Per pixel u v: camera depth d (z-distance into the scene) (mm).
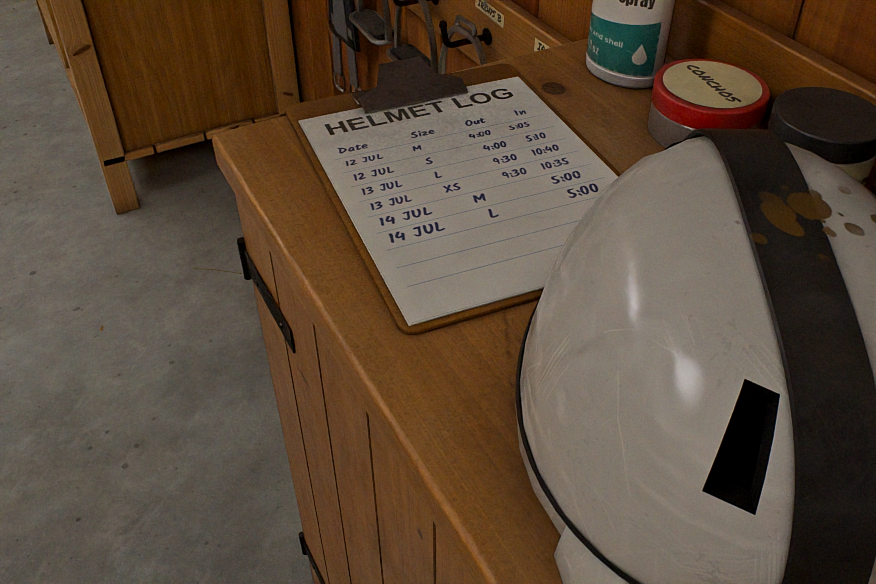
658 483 349
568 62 835
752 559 333
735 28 753
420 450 482
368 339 548
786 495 323
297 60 2080
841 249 367
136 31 1844
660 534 354
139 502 1460
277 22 1978
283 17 1978
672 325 353
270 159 706
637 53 766
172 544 1398
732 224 377
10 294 1864
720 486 345
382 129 730
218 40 1948
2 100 2518
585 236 423
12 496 1467
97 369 1694
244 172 692
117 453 1538
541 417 426
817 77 690
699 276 360
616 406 363
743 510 329
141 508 1451
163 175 2210
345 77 1803
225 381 1670
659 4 734
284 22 1987
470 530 443
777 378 332
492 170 682
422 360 534
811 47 711
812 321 340
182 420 1597
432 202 650
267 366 1701
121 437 1566
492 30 1142
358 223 631
